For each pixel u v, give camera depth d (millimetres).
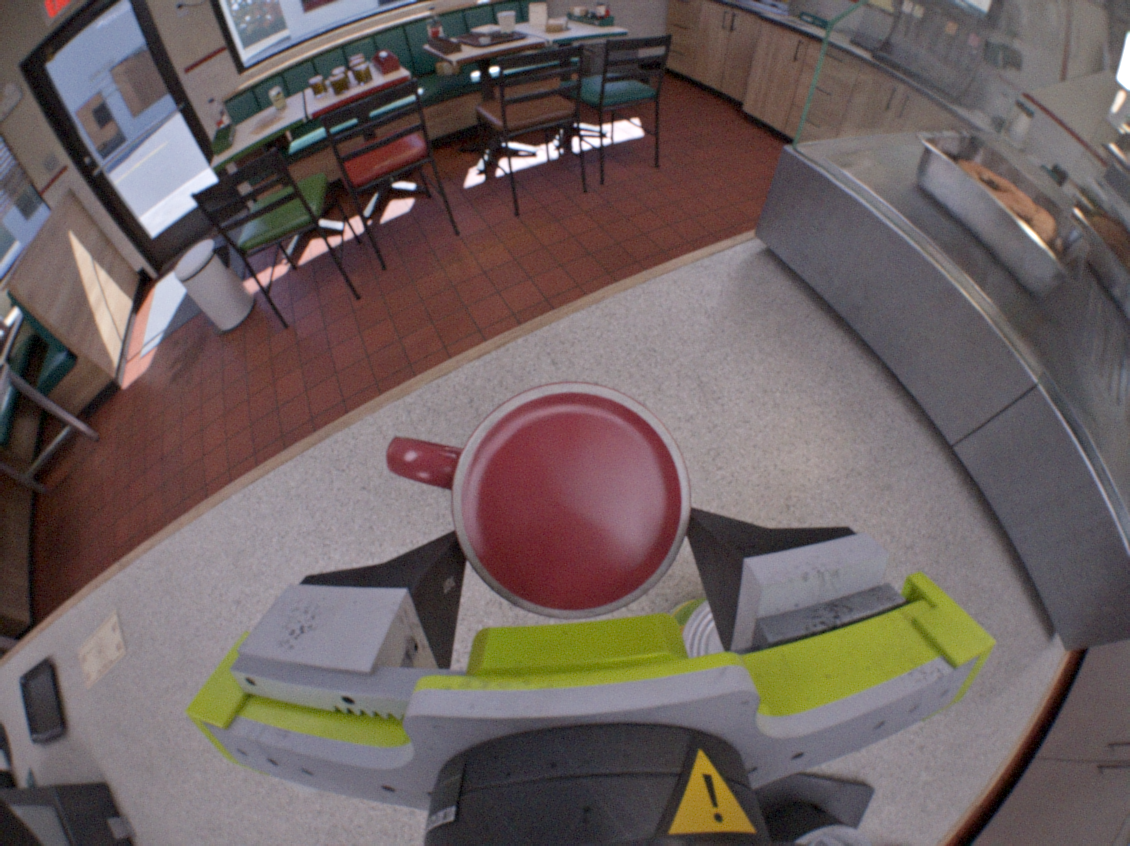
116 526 1215
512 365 455
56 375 1174
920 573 85
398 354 1585
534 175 2157
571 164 2208
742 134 2469
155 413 1501
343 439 418
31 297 845
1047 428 241
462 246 1873
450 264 1816
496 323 1639
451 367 456
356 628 79
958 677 57
